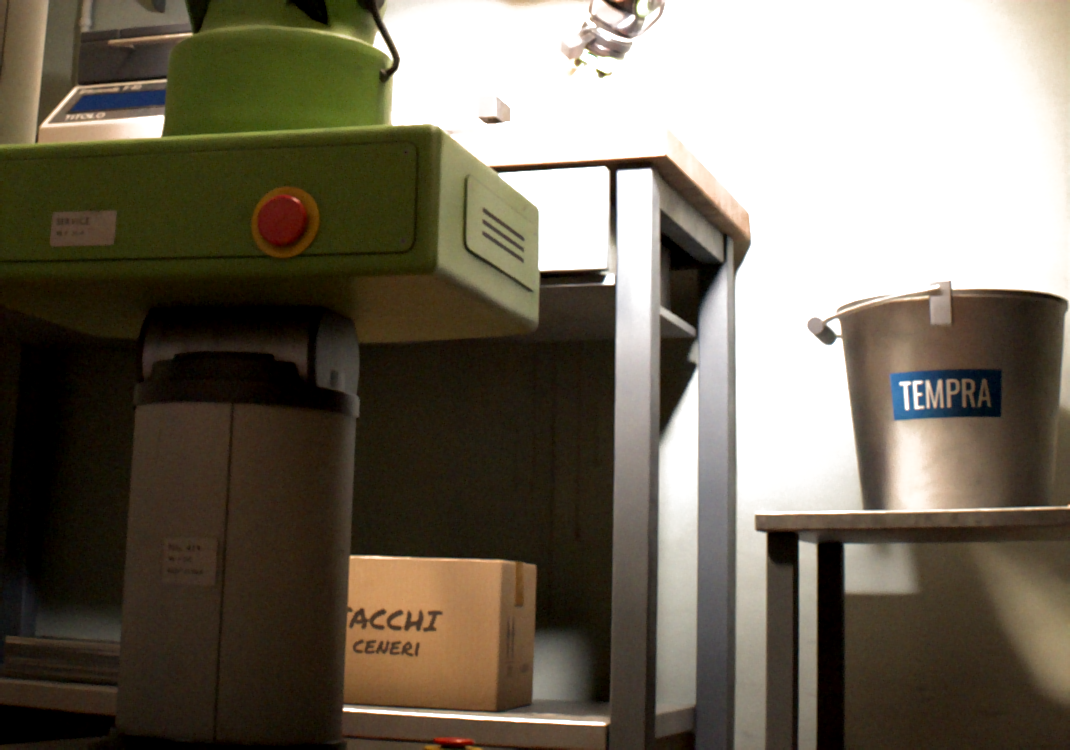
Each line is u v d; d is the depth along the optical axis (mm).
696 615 2260
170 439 1247
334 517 1250
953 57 2353
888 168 2344
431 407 2495
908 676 2130
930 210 2304
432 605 1998
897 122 2358
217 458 1228
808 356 2309
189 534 1216
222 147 1222
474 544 2408
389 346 2549
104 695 2037
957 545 2158
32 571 2598
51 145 1272
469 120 2609
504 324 1330
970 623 2121
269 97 1330
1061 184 2244
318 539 1233
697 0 2526
